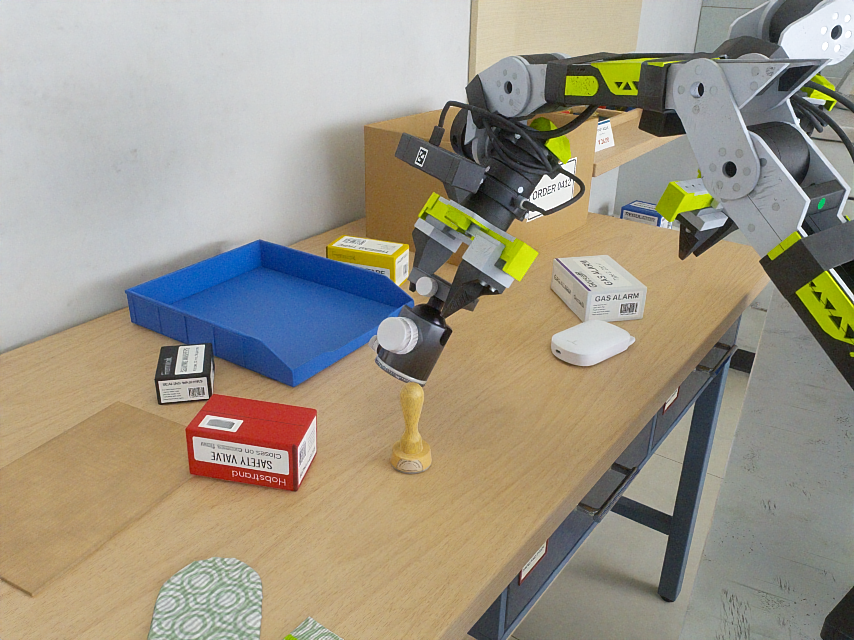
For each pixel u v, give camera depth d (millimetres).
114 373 936
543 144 752
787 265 542
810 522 654
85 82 992
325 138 1380
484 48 1679
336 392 904
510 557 666
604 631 1601
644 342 1033
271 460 725
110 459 773
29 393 891
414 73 1536
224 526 693
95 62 995
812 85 636
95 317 1097
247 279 1191
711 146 569
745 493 688
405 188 1287
